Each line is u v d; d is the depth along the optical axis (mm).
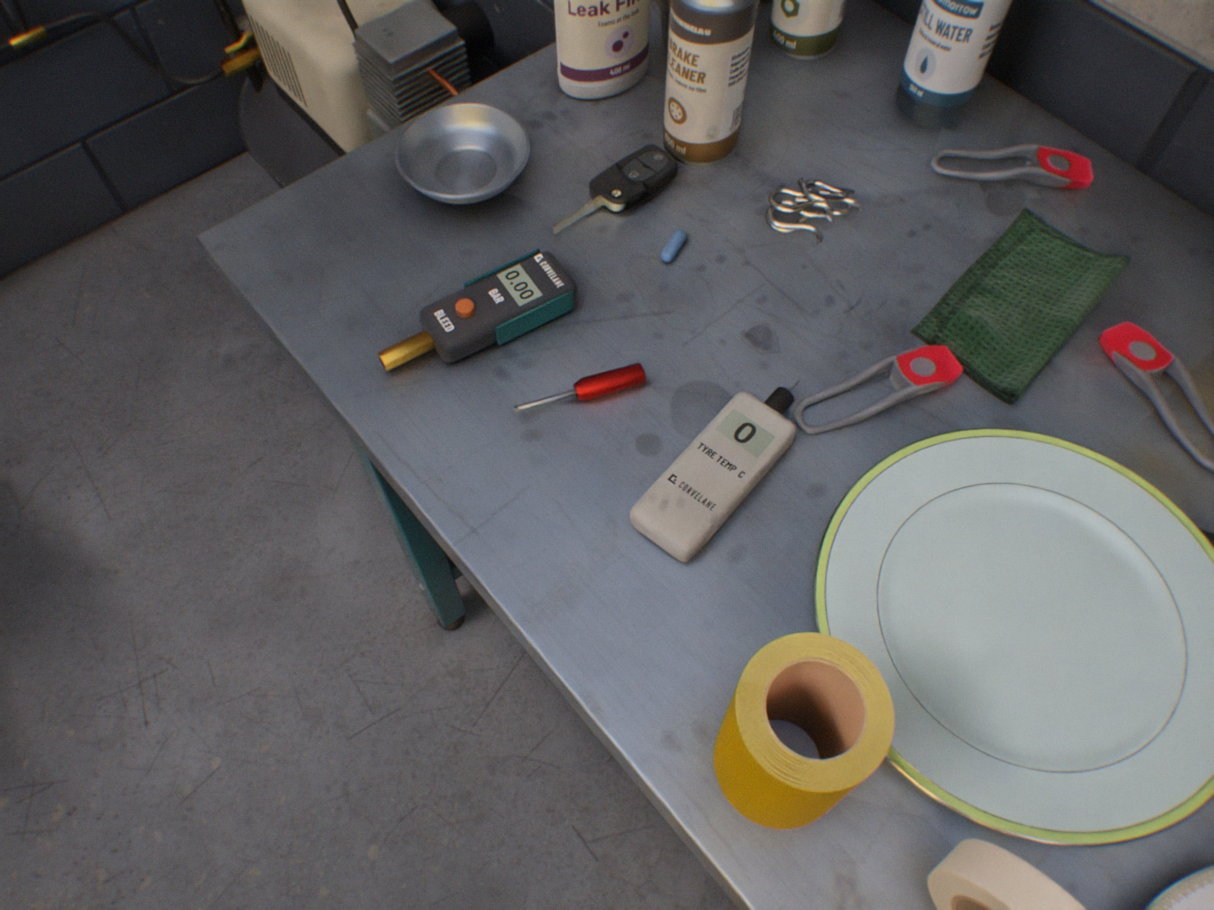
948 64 778
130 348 1842
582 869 1368
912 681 578
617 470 667
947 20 749
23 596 1586
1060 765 551
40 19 1649
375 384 706
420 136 814
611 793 1420
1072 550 623
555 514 651
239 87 1995
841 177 808
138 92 1857
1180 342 718
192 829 1399
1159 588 605
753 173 811
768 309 737
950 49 766
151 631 1554
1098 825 529
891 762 547
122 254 1964
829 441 678
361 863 1374
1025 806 535
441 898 1350
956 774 545
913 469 645
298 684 1507
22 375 1813
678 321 732
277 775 1437
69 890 1358
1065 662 585
